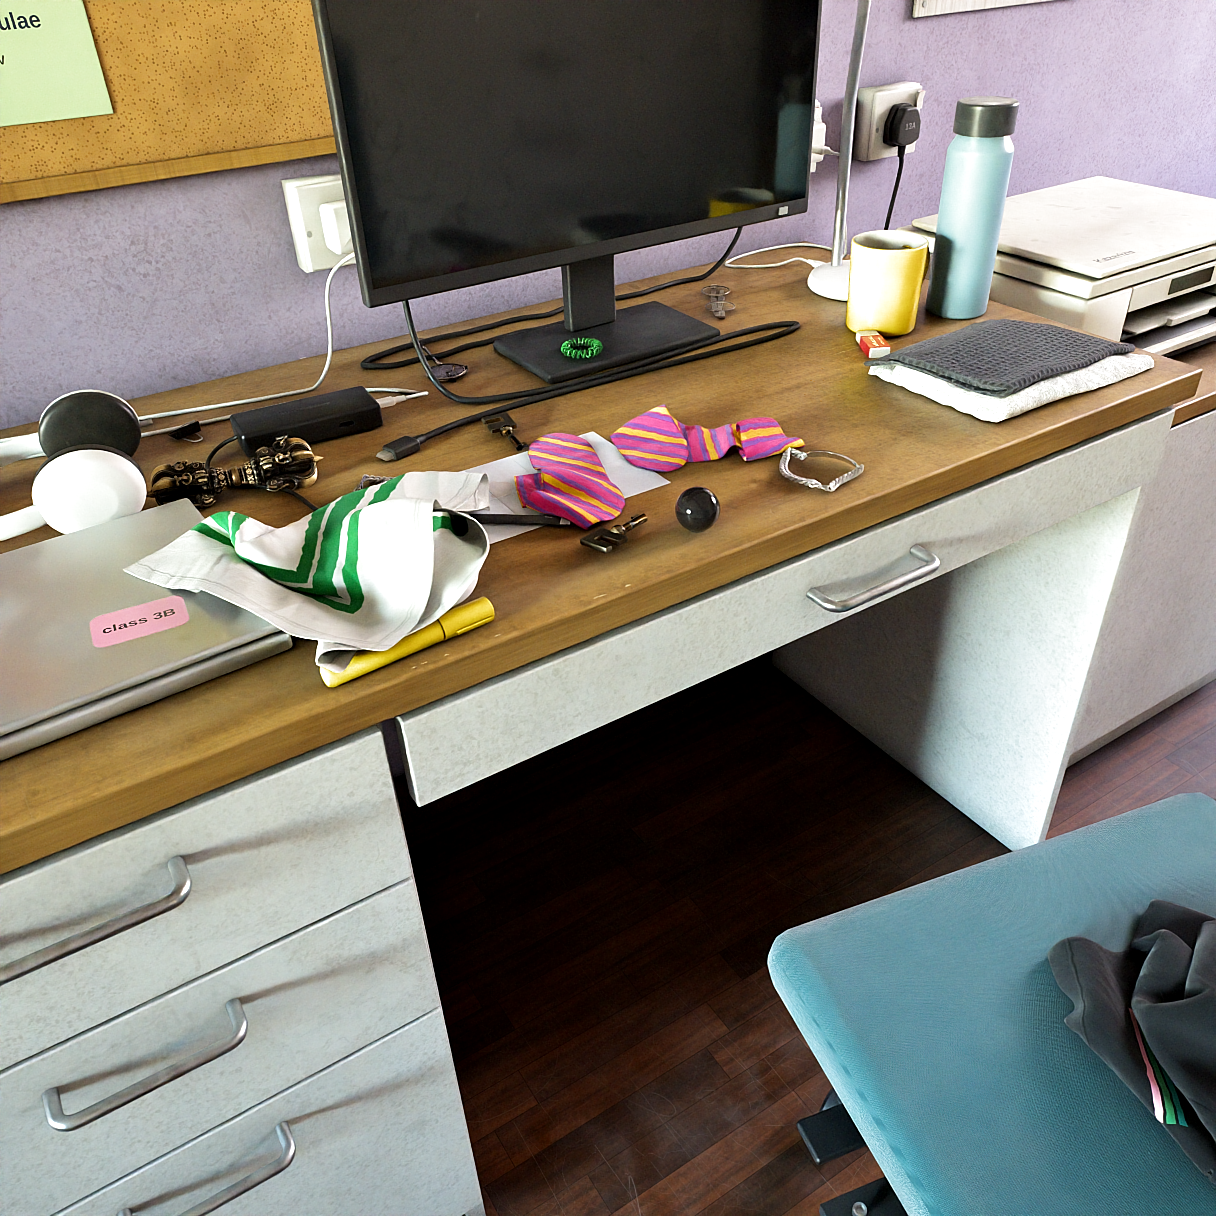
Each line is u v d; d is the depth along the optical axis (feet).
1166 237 4.330
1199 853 2.923
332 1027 2.633
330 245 3.472
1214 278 4.465
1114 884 2.844
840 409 3.255
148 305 3.427
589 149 3.329
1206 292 4.717
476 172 3.164
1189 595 5.003
